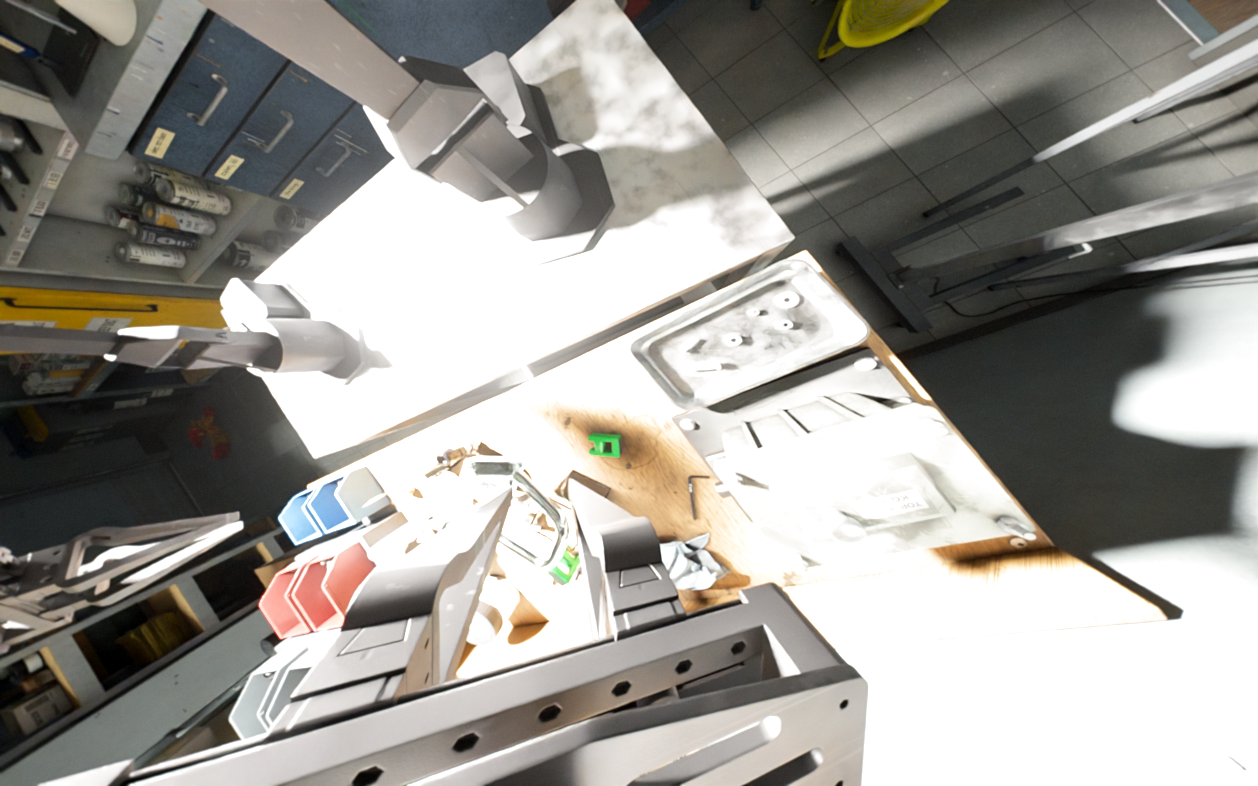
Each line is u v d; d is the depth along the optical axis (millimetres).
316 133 798
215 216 1135
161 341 335
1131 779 173
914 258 990
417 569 74
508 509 135
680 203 325
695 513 390
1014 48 861
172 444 2511
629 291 353
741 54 1041
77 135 633
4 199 830
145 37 533
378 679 55
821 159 1021
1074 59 832
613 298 360
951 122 919
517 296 395
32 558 201
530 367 1279
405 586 70
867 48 948
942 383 729
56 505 2087
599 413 413
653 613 70
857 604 321
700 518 394
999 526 204
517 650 460
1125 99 817
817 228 1052
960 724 230
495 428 465
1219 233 603
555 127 350
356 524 590
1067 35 830
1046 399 526
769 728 52
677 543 394
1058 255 808
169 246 1139
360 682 55
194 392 2305
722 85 1070
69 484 2164
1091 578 262
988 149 905
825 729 55
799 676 55
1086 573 266
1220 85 766
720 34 1050
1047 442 441
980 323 967
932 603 293
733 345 340
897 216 987
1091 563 288
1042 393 545
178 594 1275
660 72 312
